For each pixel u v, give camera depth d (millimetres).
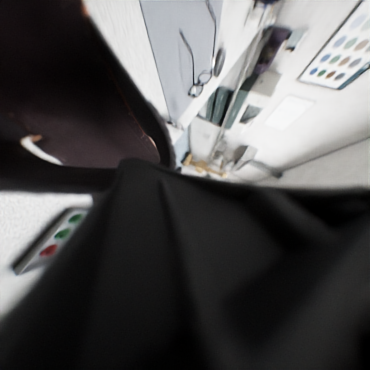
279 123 1706
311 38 975
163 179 50
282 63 1188
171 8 188
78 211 214
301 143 1788
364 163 1211
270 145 2146
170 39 214
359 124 1254
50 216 189
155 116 62
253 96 1180
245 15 447
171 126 381
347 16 822
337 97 1176
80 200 222
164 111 310
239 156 2983
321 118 1392
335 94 1167
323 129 1475
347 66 988
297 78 1220
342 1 791
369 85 1012
